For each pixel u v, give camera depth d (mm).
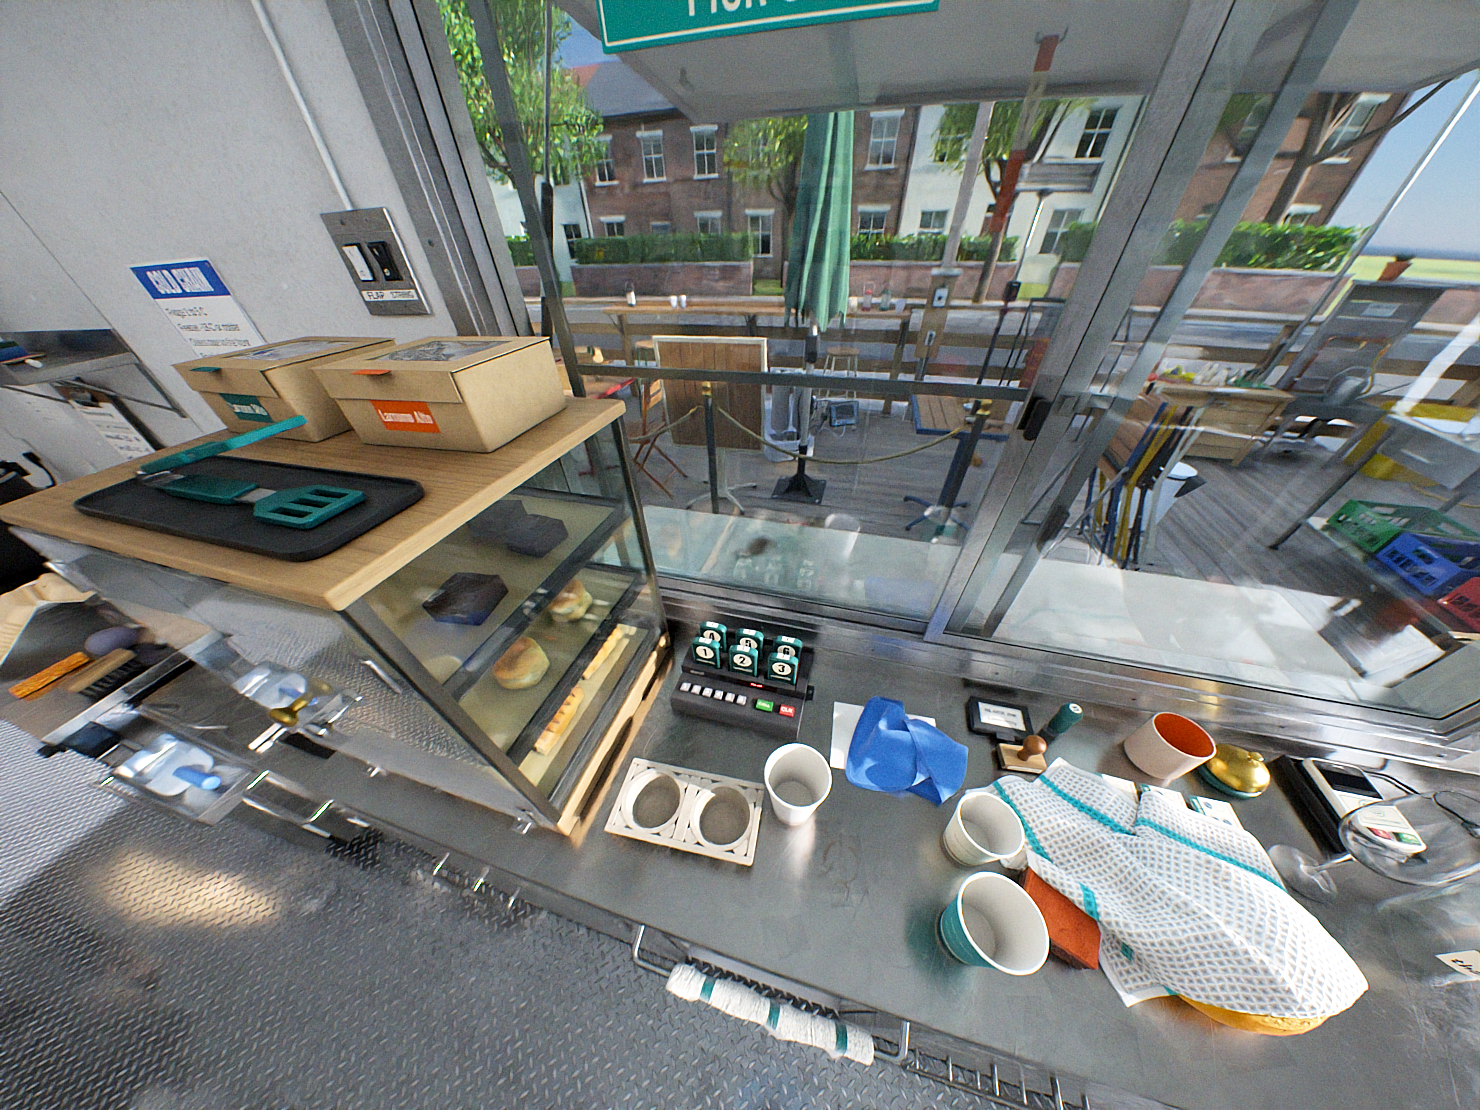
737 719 697
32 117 510
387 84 398
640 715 732
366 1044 1023
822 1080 977
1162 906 441
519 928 1214
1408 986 434
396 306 553
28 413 1079
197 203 535
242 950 1164
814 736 696
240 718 783
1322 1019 380
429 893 1281
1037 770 629
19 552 1132
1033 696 715
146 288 657
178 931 1194
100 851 1357
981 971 466
